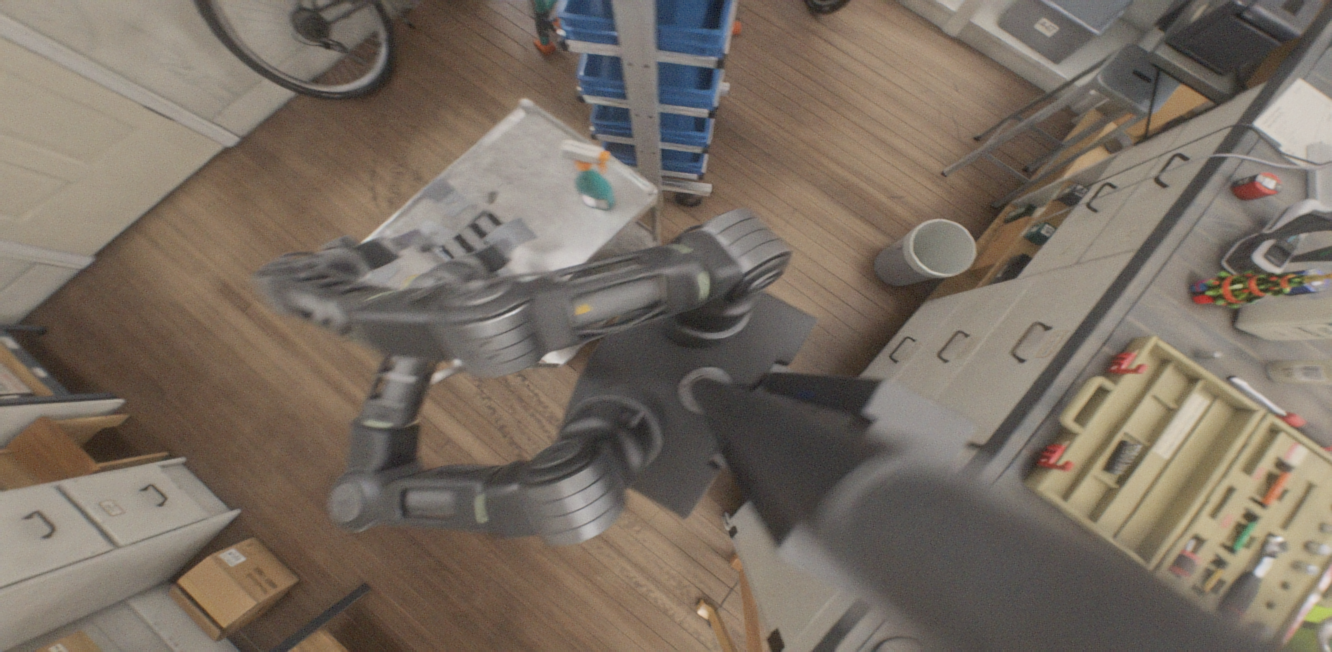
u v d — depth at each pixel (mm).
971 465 86
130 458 1430
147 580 1367
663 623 1442
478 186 871
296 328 1622
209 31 1448
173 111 1525
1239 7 835
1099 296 797
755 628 1144
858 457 97
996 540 56
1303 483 650
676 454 595
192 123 1595
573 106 1775
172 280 1658
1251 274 666
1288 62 842
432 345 332
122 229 1683
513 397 1574
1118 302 732
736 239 419
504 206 863
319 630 1248
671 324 580
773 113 1765
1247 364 712
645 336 623
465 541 1490
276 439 1552
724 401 288
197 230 1693
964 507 66
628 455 484
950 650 52
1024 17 1630
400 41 1836
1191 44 927
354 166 1736
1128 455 662
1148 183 961
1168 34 963
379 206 1705
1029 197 1513
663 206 1697
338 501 461
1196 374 685
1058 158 1619
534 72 1805
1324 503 645
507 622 1445
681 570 1470
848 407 327
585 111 1771
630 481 477
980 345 1011
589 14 875
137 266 1669
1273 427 670
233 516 1491
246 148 1753
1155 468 677
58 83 1276
